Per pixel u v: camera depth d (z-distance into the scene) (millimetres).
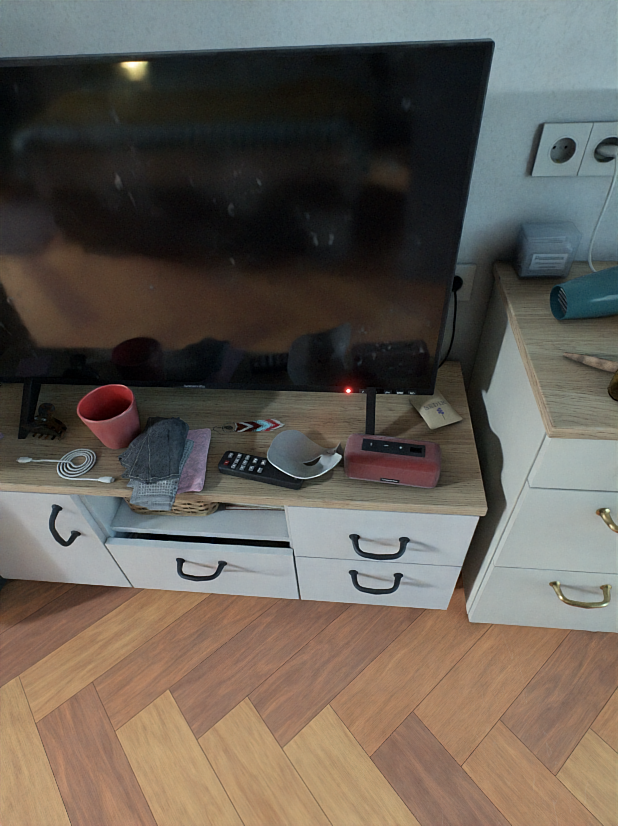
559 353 749
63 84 629
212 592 1182
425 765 1007
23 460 954
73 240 785
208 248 773
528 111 786
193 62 599
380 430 978
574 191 865
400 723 1063
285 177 685
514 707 1075
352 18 723
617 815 938
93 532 1025
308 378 948
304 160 667
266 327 871
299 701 1102
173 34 757
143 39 765
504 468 881
